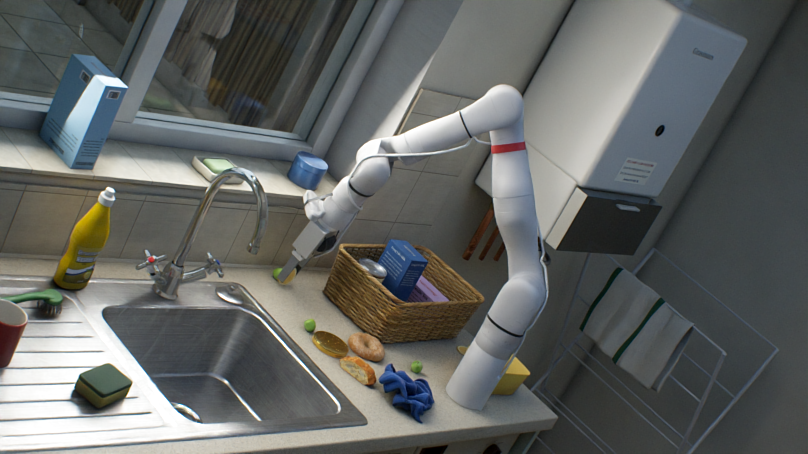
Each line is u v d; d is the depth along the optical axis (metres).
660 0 3.070
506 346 2.853
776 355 4.023
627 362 3.806
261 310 2.835
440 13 3.011
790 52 4.047
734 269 4.142
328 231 2.897
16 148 2.457
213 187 2.591
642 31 3.097
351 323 3.008
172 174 2.725
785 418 3.987
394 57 3.096
